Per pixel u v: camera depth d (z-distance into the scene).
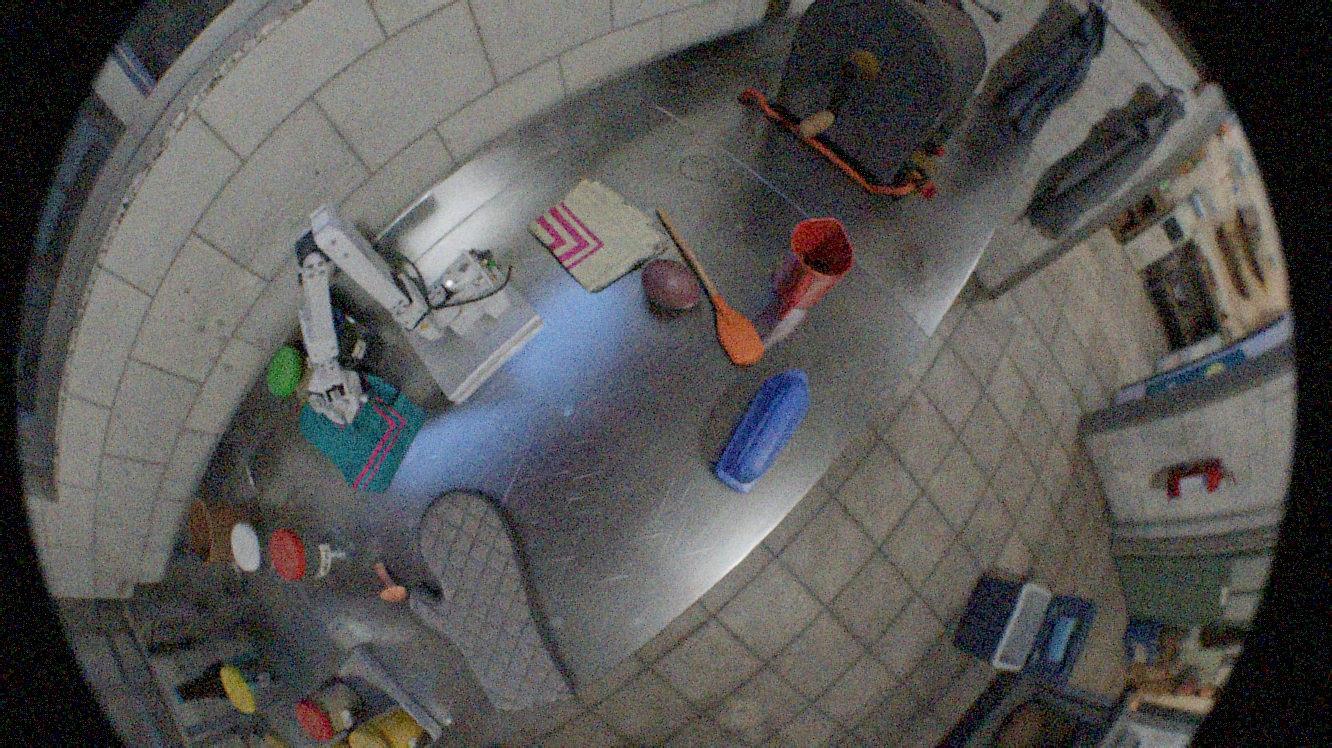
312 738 0.325
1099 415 1.211
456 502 0.420
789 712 1.109
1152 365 1.466
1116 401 1.345
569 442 0.465
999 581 1.076
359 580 0.415
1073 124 0.593
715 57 0.584
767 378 0.484
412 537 0.433
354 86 0.250
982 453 1.330
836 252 0.448
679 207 0.539
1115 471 1.132
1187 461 0.578
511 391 0.478
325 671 0.371
